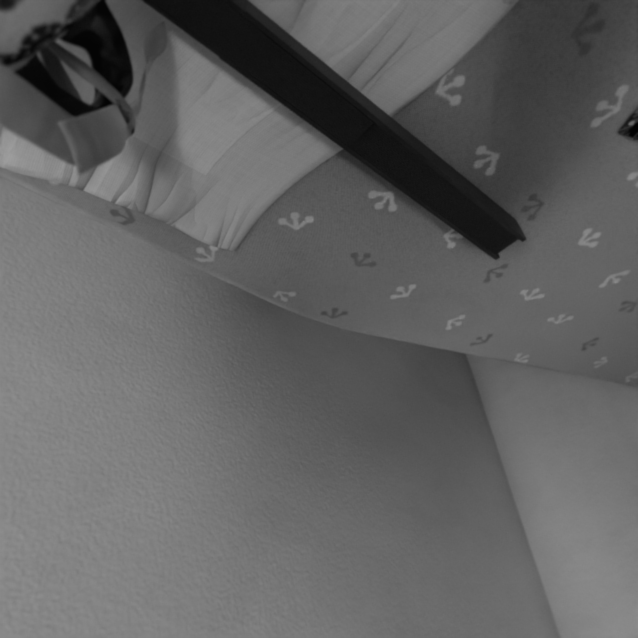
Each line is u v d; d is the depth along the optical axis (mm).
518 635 477
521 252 291
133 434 309
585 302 340
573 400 614
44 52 121
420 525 462
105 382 315
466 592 456
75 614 238
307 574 344
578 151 233
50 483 261
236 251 273
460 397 676
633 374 440
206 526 310
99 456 287
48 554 243
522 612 502
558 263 302
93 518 266
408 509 462
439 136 221
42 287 320
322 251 278
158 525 289
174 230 257
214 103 199
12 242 322
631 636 480
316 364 484
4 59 101
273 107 202
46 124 111
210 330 406
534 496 607
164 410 334
